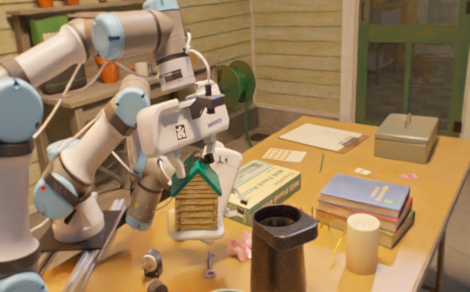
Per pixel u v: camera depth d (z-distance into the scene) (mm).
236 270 971
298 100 4132
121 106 879
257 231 809
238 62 3775
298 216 845
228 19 3907
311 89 4014
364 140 1685
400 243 1028
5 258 573
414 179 1341
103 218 1152
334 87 3870
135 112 888
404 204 1060
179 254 1044
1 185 565
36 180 2564
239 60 3764
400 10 3379
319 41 3844
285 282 814
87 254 1012
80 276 932
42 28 2218
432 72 3355
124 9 2930
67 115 2683
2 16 2284
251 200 1163
